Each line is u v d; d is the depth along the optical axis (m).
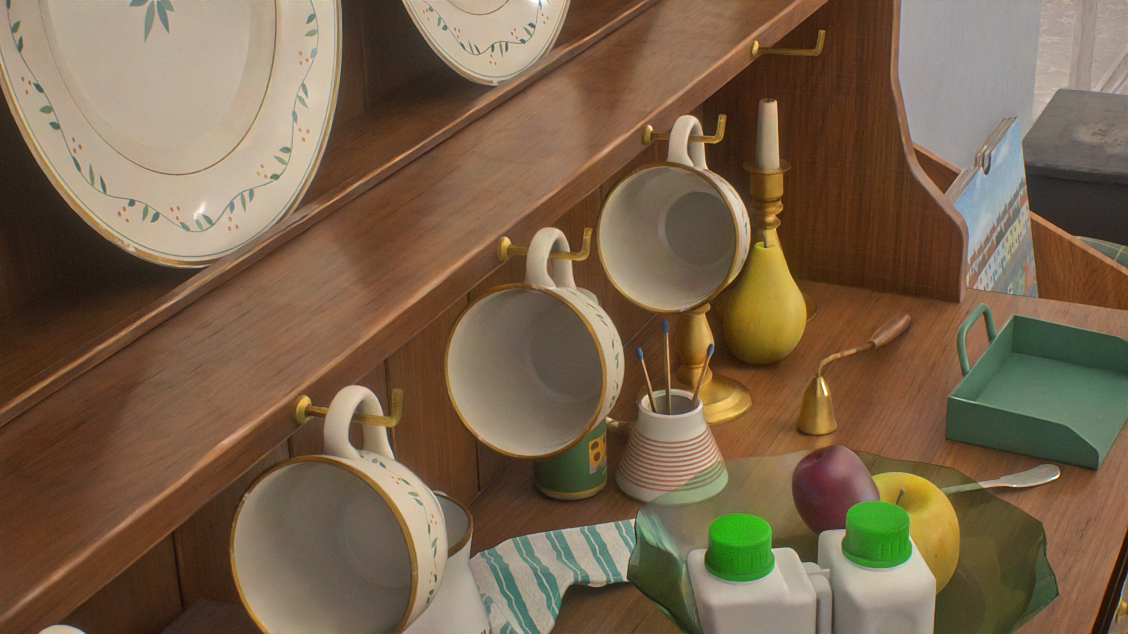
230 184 0.908
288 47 0.955
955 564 1.111
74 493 0.689
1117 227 2.862
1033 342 1.515
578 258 0.906
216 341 0.810
